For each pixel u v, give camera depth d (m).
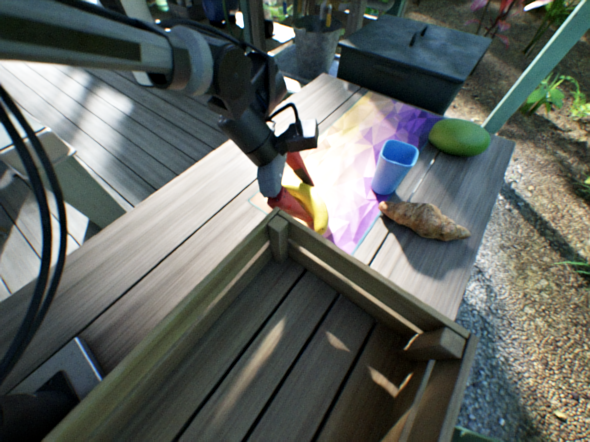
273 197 0.359
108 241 0.439
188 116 1.703
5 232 1.156
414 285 0.393
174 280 0.398
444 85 0.651
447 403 0.208
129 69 0.173
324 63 1.322
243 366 0.321
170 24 0.222
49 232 0.180
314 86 0.752
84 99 1.828
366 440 0.280
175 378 0.314
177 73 0.197
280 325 0.350
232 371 0.318
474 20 2.105
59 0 0.158
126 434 0.283
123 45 0.159
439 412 0.211
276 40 1.730
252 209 0.480
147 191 1.306
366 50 0.714
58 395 0.286
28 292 0.386
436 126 0.544
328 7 1.065
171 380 0.312
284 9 1.204
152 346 0.240
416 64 0.663
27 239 1.138
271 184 0.342
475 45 0.734
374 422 0.289
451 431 0.196
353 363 0.331
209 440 0.280
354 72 0.781
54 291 0.194
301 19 1.311
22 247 1.113
